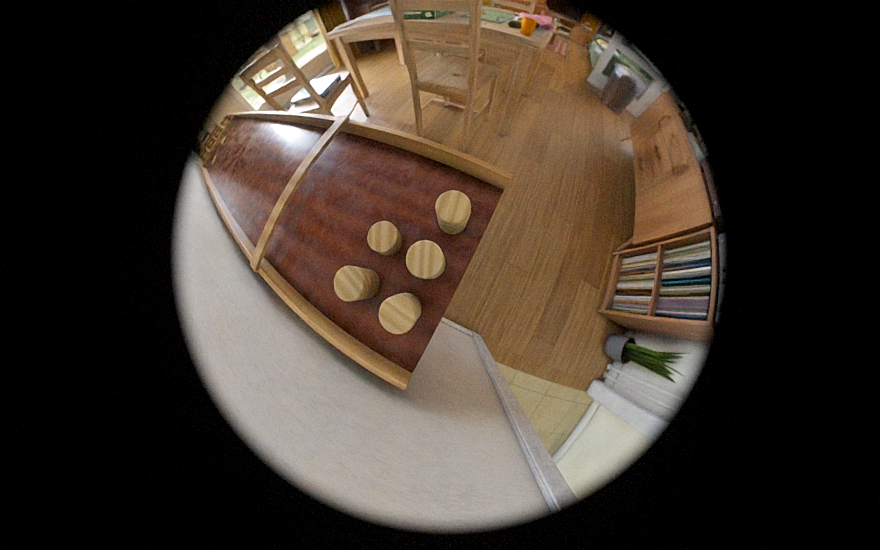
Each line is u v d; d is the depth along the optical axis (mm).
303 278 290
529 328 956
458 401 291
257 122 398
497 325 964
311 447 83
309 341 237
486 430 226
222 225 296
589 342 926
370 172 324
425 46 498
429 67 763
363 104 1100
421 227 303
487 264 1022
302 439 85
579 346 925
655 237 645
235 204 328
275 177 334
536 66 943
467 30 377
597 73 1196
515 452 180
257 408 78
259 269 253
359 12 833
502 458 163
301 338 229
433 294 285
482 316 974
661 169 636
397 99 1272
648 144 764
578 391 866
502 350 938
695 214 369
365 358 236
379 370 227
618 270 940
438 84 724
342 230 305
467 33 391
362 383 223
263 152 356
